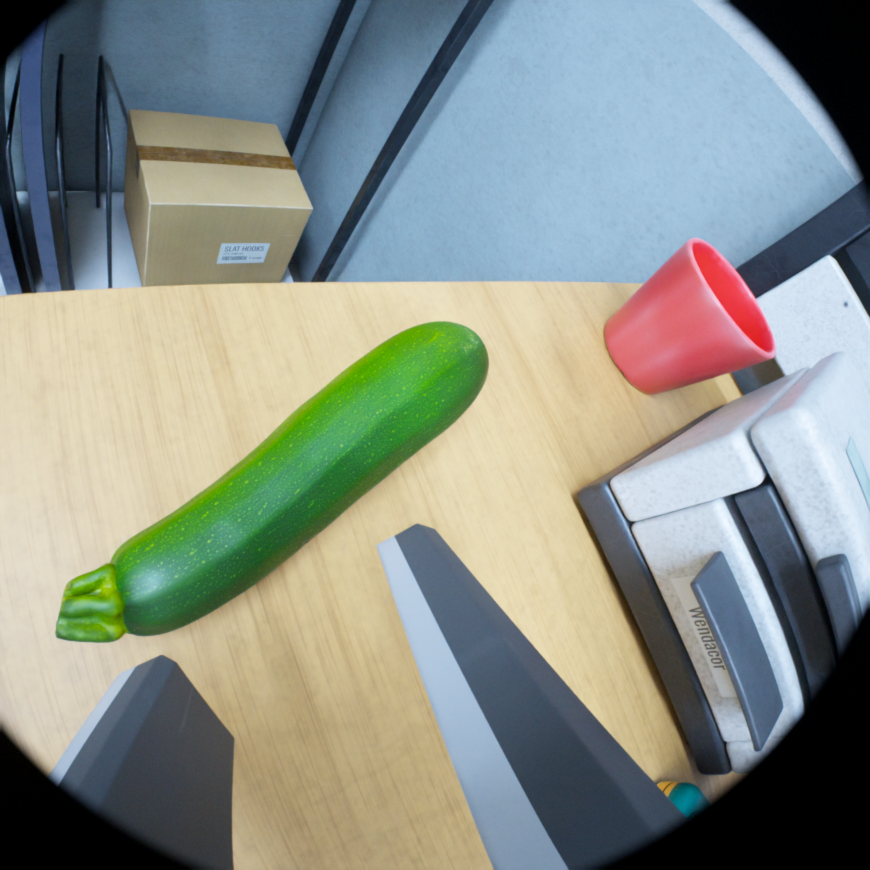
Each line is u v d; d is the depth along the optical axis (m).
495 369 0.287
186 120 0.965
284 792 0.139
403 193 0.954
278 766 0.143
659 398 0.377
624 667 0.233
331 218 1.215
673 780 0.215
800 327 0.390
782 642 0.181
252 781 0.137
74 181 1.059
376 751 0.160
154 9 0.774
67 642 0.130
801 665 0.183
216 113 1.060
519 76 0.674
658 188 0.543
